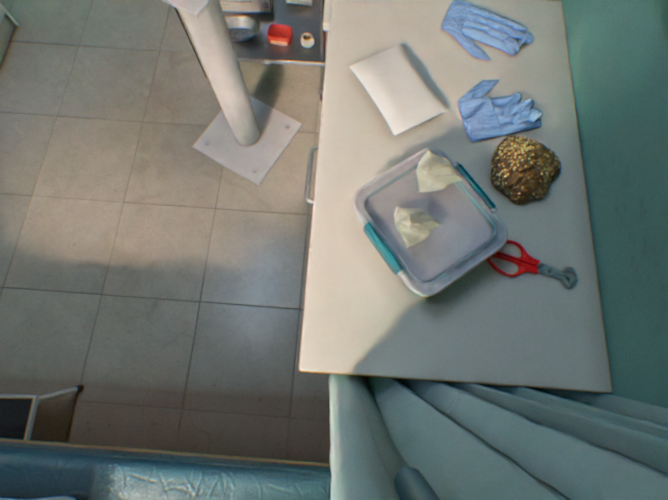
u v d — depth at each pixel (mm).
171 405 1266
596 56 570
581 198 563
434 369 494
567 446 241
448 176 476
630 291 474
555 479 235
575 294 523
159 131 1556
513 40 622
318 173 571
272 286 1380
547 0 723
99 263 1400
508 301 519
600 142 548
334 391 471
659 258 436
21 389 1277
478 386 474
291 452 1229
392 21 653
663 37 450
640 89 481
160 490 585
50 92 1605
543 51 638
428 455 280
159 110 1584
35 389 1278
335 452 218
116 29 1700
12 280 1380
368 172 572
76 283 1379
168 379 1289
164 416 1257
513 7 664
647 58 473
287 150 1535
